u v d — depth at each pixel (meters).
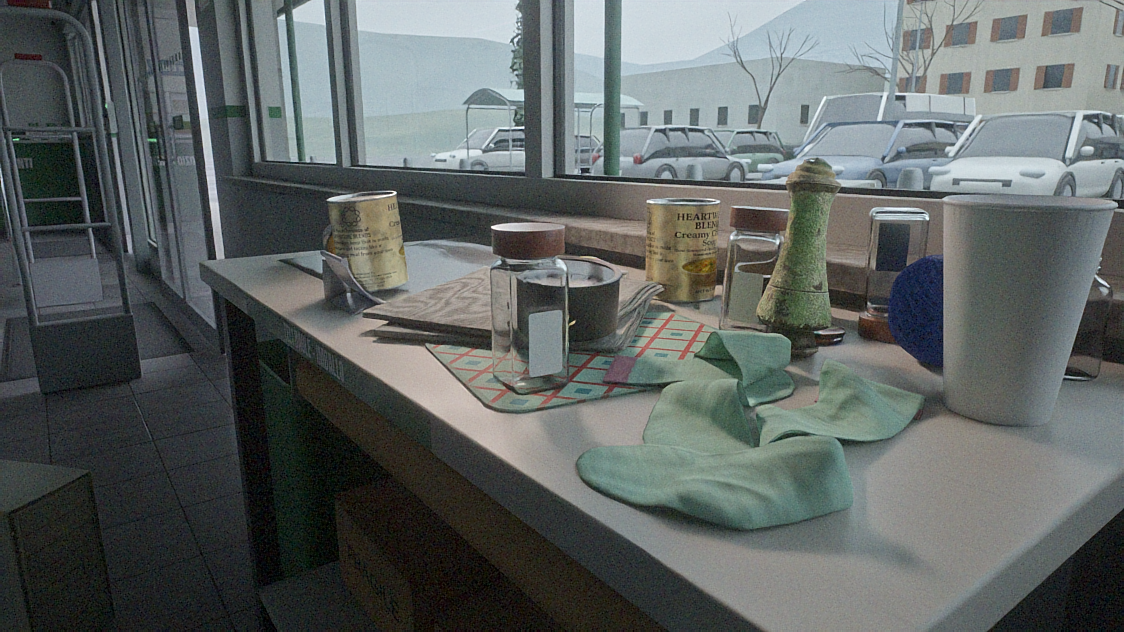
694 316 0.716
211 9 2.952
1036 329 0.411
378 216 0.810
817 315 0.553
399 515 1.095
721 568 0.290
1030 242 0.398
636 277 0.930
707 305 0.765
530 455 0.397
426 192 1.752
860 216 0.835
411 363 0.567
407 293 0.829
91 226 3.006
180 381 3.148
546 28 1.292
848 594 0.273
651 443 0.406
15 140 8.605
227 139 3.053
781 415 0.417
